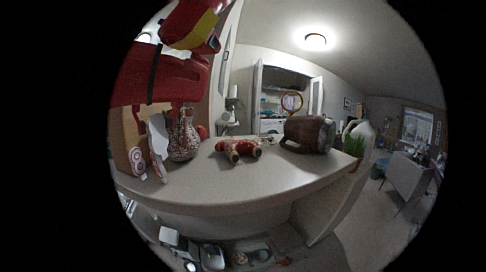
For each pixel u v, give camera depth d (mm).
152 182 83
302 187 177
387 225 343
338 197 358
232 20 423
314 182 190
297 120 351
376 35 488
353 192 341
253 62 1631
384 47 599
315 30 969
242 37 1222
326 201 419
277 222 642
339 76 2649
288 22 879
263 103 2976
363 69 1678
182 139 167
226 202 122
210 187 143
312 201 516
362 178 352
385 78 1506
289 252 456
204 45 91
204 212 105
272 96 3038
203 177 164
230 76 1550
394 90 1803
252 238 574
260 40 1374
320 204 455
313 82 2300
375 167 1269
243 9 567
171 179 122
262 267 296
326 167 243
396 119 2421
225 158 260
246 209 135
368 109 3800
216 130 610
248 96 1771
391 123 2692
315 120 300
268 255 414
